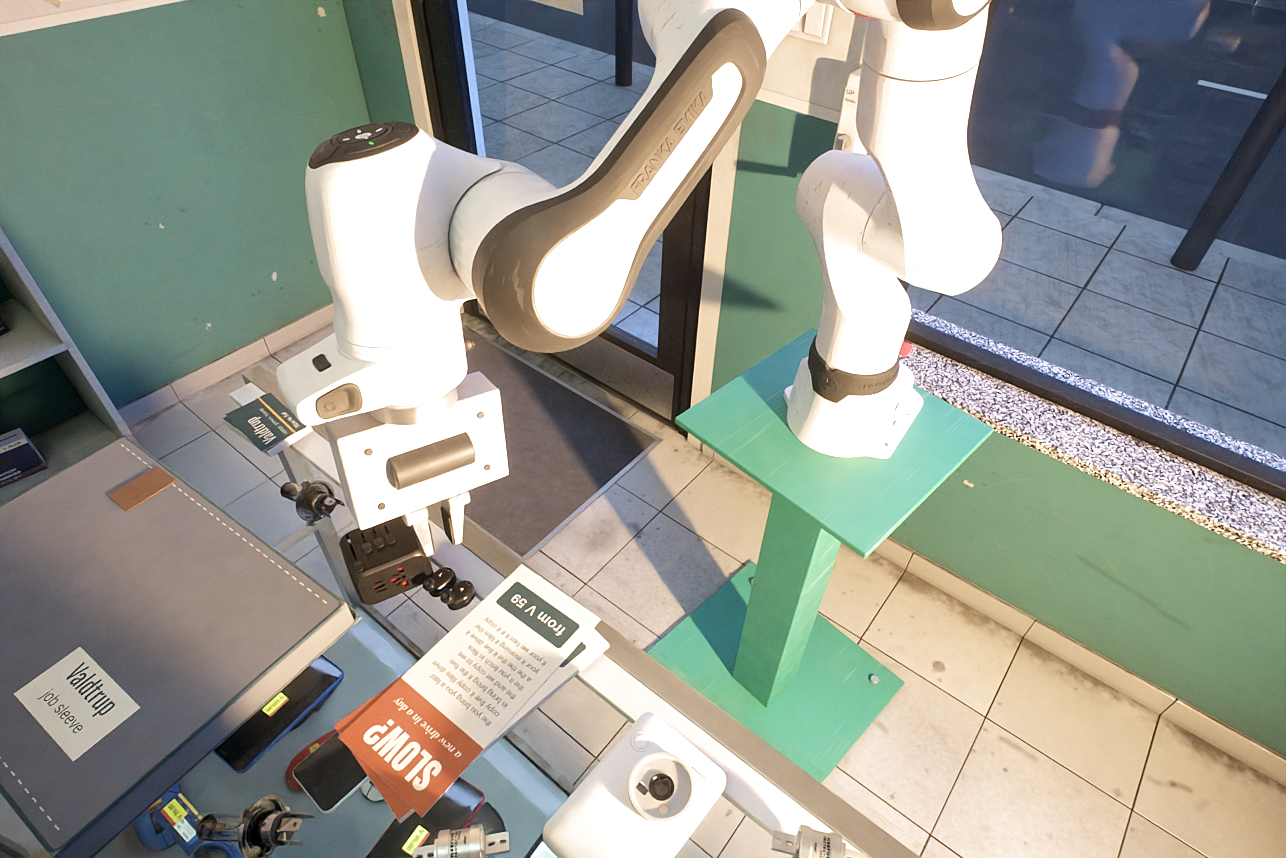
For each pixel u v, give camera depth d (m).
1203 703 1.548
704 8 0.471
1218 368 2.537
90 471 0.748
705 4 0.472
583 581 1.830
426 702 0.612
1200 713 1.557
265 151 2.124
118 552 0.678
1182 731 1.600
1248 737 1.523
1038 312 2.747
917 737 1.571
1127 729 1.599
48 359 1.924
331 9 2.092
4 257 1.555
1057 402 1.499
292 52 2.060
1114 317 2.739
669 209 0.480
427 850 0.524
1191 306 2.813
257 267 2.263
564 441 2.172
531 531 1.929
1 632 0.617
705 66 0.460
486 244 0.453
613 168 0.449
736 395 1.140
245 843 0.515
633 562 1.874
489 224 0.464
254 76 2.010
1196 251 2.941
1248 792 1.511
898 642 1.734
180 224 2.031
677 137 0.463
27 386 1.914
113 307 1.992
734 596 1.796
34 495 0.723
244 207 2.149
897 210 0.787
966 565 1.758
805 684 1.637
